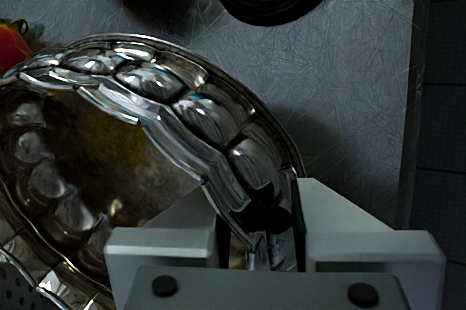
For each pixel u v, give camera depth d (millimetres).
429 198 972
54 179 250
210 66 188
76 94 220
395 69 241
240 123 183
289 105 276
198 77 189
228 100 186
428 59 993
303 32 274
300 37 275
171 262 119
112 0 372
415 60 236
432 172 972
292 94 276
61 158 245
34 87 227
